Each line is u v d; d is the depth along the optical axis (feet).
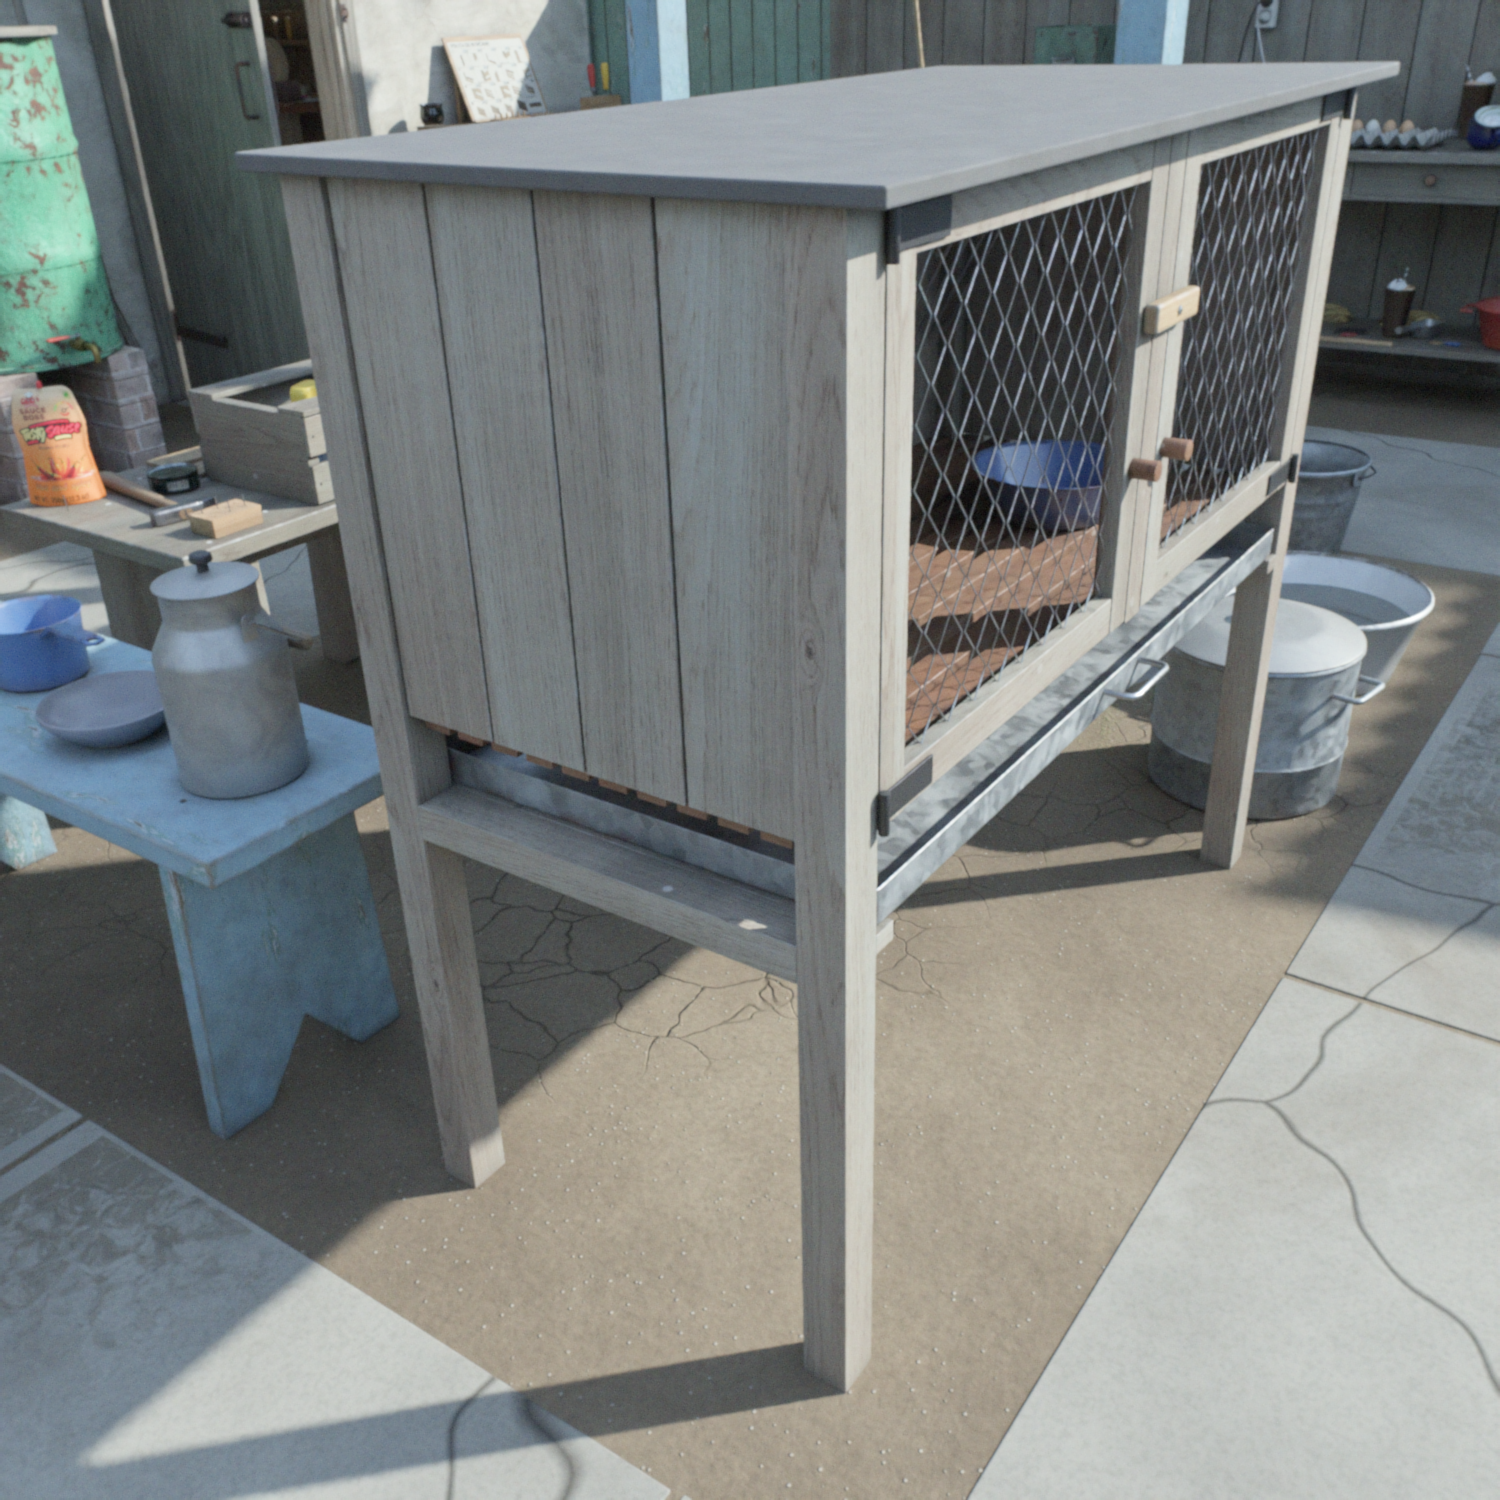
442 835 4.848
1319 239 6.021
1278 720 7.613
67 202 13.140
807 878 3.944
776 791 3.908
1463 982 6.592
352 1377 4.892
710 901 4.296
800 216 3.160
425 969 5.237
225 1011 5.766
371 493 4.377
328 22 17.708
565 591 4.073
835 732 3.682
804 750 3.767
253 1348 5.012
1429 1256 5.208
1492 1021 6.345
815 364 3.286
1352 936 6.927
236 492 8.289
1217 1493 4.426
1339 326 15.687
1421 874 7.381
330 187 3.976
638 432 3.687
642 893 4.371
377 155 3.836
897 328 3.383
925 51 18.058
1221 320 6.522
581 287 3.608
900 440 3.525
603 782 4.373
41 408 7.949
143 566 8.329
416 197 3.809
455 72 18.997
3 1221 5.579
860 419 3.345
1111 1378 4.792
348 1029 6.360
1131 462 4.850
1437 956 6.769
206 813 5.333
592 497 3.868
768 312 3.325
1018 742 5.118
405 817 4.931
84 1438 4.726
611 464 3.783
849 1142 4.306
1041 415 7.194
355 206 3.950
